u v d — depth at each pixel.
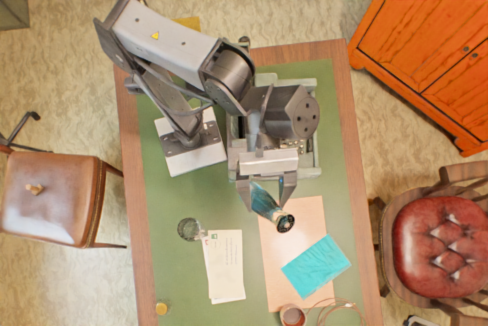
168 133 0.853
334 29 1.682
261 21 1.684
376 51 1.450
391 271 1.180
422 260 1.118
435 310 1.618
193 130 0.727
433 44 1.237
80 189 1.187
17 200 1.179
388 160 1.651
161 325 0.856
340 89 0.883
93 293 1.626
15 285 1.628
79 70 1.675
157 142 0.877
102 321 1.620
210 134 0.850
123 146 0.877
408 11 1.192
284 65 0.885
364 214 0.868
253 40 1.680
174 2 1.690
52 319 1.621
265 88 0.404
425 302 1.175
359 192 0.870
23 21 1.633
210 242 0.862
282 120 0.377
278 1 1.689
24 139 1.660
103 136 1.660
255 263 0.862
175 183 0.872
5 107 1.668
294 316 0.843
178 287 0.860
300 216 0.866
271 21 1.684
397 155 1.652
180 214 0.868
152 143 0.877
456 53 1.206
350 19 1.684
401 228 1.143
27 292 1.627
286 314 0.843
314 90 0.882
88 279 1.629
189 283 0.860
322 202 0.869
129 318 1.620
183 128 0.692
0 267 1.632
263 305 0.857
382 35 1.356
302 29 1.682
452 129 1.532
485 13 1.028
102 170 1.267
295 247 0.862
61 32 1.684
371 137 1.657
